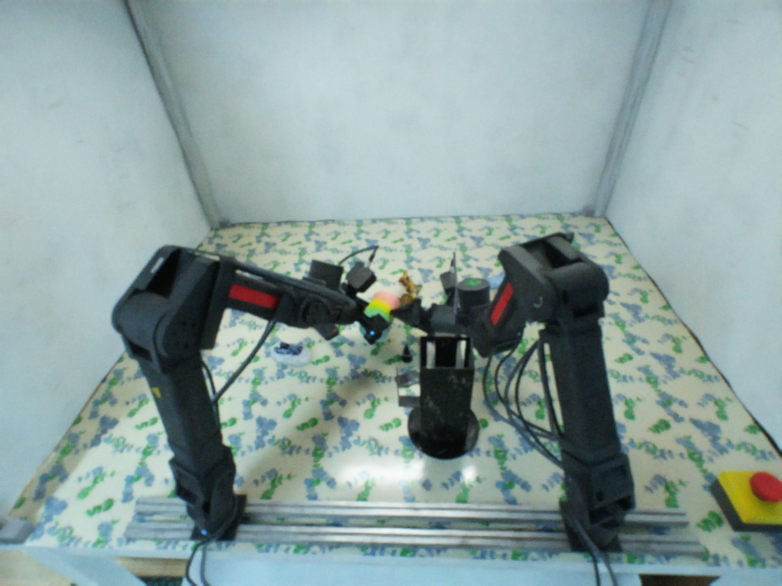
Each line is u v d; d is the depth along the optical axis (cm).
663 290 103.0
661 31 101.3
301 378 89.5
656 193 104.1
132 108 104.7
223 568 121.8
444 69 111.2
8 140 71.7
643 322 95.9
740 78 77.6
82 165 88.2
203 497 57.0
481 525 64.6
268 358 94.7
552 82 112.0
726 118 81.3
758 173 73.6
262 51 110.6
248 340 99.6
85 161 89.1
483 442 75.3
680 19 94.4
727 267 82.0
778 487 58.7
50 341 79.9
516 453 73.3
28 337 75.3
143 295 46.6
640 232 111.7
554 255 58.5
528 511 64.1
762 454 70.4
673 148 97.1
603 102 114.6
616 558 60.0
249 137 125.6
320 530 63.6
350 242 130.8
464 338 67.0
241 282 53.4
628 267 112.1
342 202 137.9
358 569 119.4
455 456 72.4
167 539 65.2
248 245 133.3
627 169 119.4
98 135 92.9
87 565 79.7
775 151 70.2
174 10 106.0
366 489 70.1
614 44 105.8
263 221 144.0
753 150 74.5
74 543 66.3
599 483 52.6
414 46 108.1
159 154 115.3
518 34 105.6
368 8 103.6
